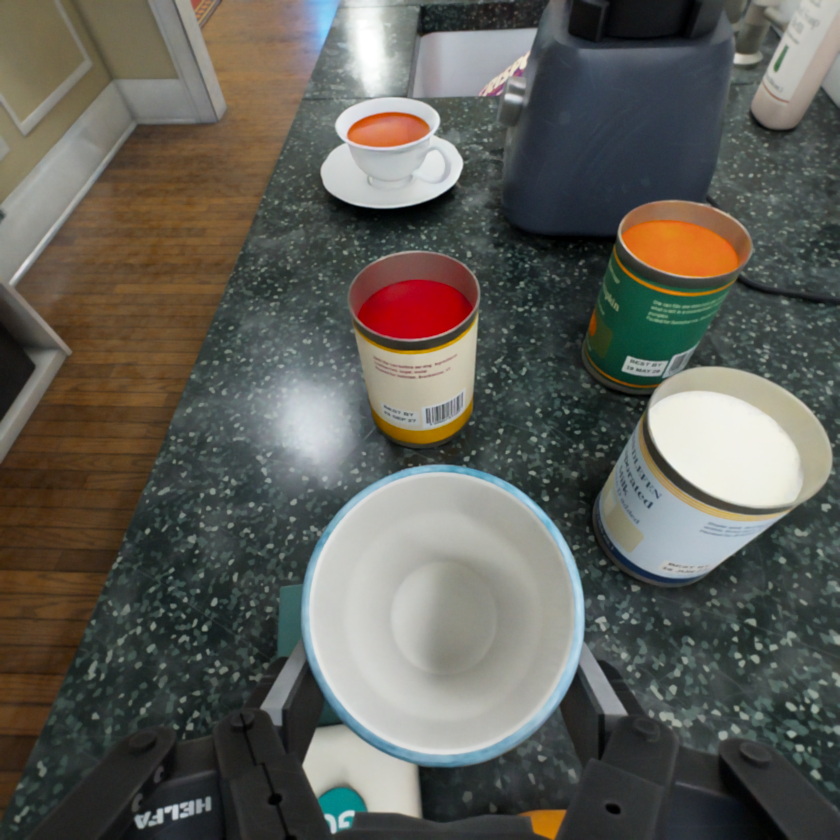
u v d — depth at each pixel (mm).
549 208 446
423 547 215
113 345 1725
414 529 196
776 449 238
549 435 356
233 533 326
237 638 289
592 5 363
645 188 422
